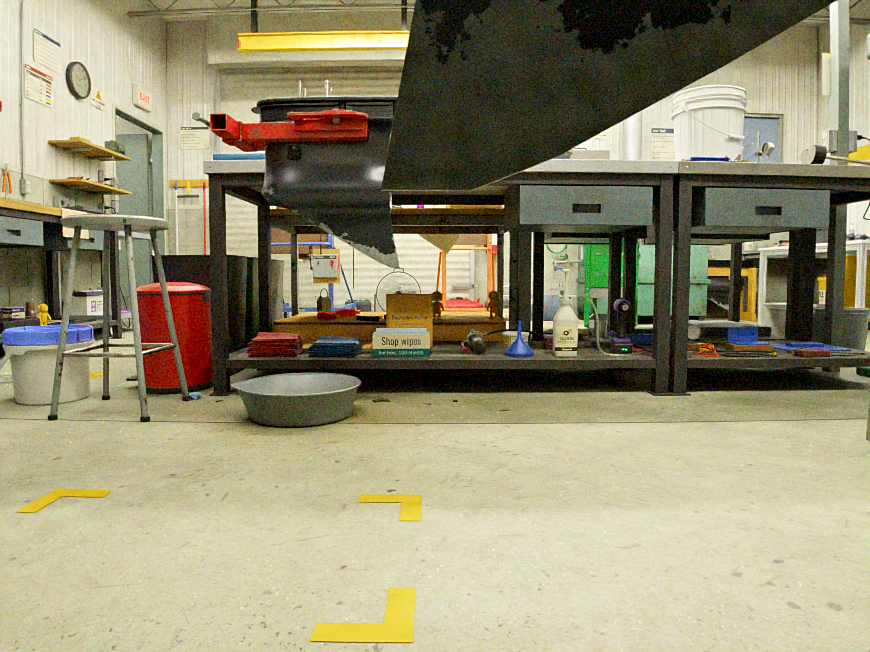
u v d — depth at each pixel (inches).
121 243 244.69
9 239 121.50
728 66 243.39
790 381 97.79
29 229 128.00
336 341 94.12
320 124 68.24
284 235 198.56
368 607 31.06
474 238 210.54
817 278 223.88
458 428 68.74
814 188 85.23
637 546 38.06
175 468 53.64
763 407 78.39
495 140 7.43
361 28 230.72
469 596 32.20
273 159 71.56
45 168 166.19
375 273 246.53
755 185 85.18
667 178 85.05
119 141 241.31
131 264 71.65
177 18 239.22
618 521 42.11
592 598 31.82
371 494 47.72
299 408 67.90
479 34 7.32
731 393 88.18
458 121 7.41
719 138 91.76
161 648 27.03
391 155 7.51
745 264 237.76
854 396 84.67
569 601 31.56
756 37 7.39
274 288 131.04
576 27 7.27
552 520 42.46
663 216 85.48
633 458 56.91
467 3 7.30
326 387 81.46
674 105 97.51
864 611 29.39
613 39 7.27
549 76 7.33
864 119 216.03
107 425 68.86
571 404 81.45
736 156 92.79
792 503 44.63
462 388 93.40
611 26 7.26
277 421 68.45
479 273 250.20
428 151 7.46
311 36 210.66
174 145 246.18
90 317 169.70
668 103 244.71
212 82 244.11
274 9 209.10
